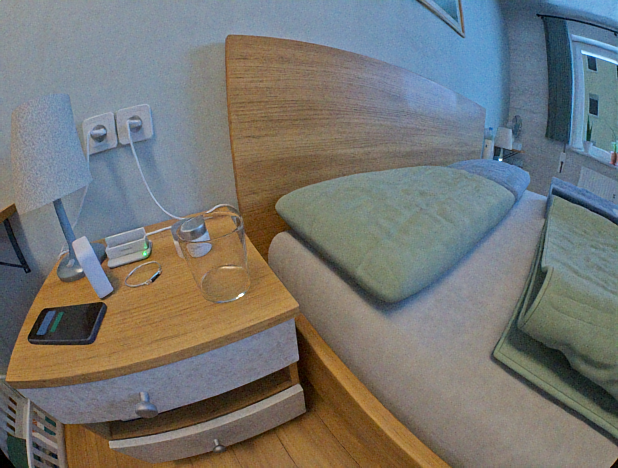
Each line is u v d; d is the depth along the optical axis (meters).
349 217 0.352
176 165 0.447
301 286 0.463
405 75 0.651
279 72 0.447
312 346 0.355
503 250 0.432
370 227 0.324
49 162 0.170
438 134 0.887
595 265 0.184
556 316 0.126
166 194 0.457
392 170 0.654
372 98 0.616
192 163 0.467
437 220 0.323
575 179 1.200
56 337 0.132
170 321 0.211
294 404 0.377
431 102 0.781
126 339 0.175
